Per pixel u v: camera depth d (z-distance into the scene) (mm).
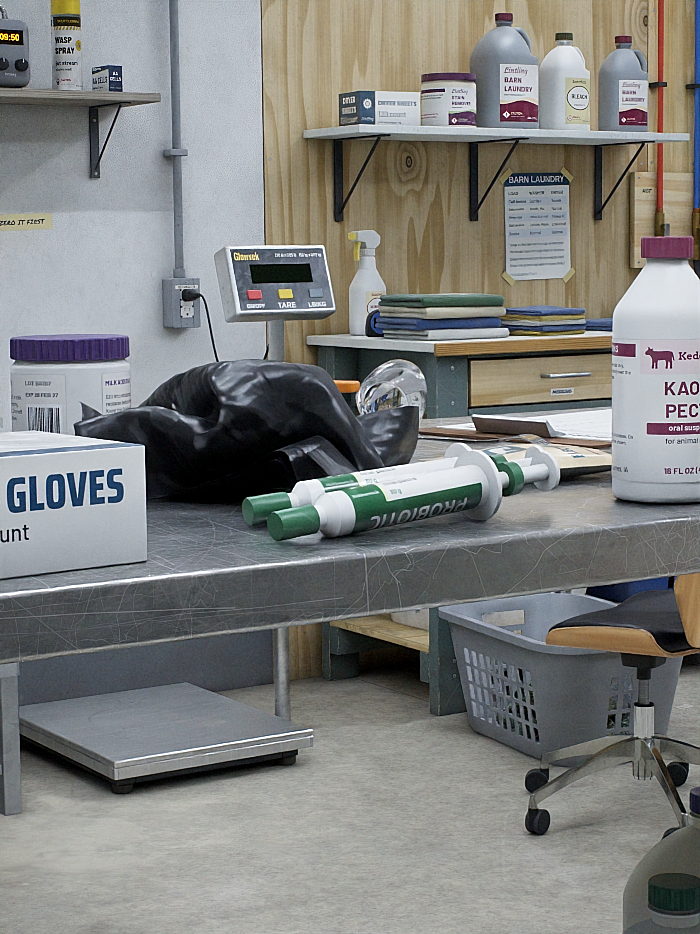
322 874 3416
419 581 1143
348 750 4259
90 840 3630
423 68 5012
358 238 4805
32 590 1014
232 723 4188
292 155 4828
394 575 1133
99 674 4664
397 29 4960
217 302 4751
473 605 4516
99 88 4455
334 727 4465
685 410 1298
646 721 3693
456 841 3596
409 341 4517
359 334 4828
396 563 1133
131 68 4575
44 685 4590
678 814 3493
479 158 5131
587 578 1211
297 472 1315
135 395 4654
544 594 4592
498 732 4302
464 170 5108
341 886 3350
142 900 3291
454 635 4404
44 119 4470
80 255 4547
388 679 4956
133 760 3909
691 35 5484
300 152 4839
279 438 1357
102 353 1639
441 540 1161
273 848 3568
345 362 4844
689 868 1839
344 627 4871
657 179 5421
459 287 5132
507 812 3777
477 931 3121
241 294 4156
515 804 3830
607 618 3730
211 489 1354
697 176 5487
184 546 1150
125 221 4601
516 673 4166
